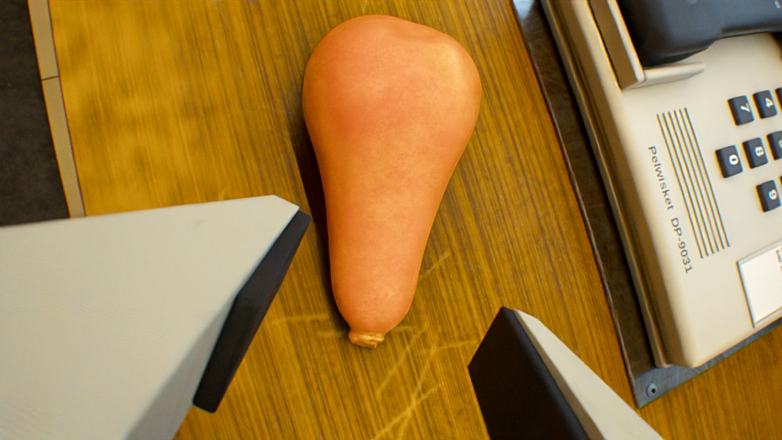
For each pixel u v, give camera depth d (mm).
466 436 243
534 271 267
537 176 276
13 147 865
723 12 251
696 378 289
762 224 280
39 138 883
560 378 55
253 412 218
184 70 231
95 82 218
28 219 857
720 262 265
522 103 280
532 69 286
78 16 220
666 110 269
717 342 257
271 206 65
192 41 234
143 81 225
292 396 223
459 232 258
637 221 265
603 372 270
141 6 229
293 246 57
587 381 57
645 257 266
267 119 239
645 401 272
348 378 232
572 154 281
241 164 232
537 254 269
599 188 283
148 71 226
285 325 227
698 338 253
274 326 226
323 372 229
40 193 869
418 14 270
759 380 304
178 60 231
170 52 230
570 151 281
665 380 278
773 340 313
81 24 220
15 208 852
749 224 276
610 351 273
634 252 273
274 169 236
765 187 280
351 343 235
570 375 57
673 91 273
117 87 221
